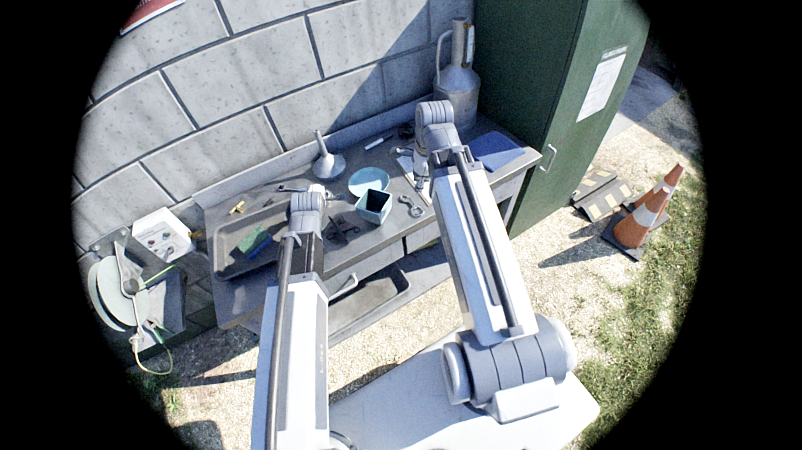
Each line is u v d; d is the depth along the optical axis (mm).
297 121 1010
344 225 879
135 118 725
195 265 1197
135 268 968
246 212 974
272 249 855
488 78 1147
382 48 983
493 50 1050
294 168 1090
